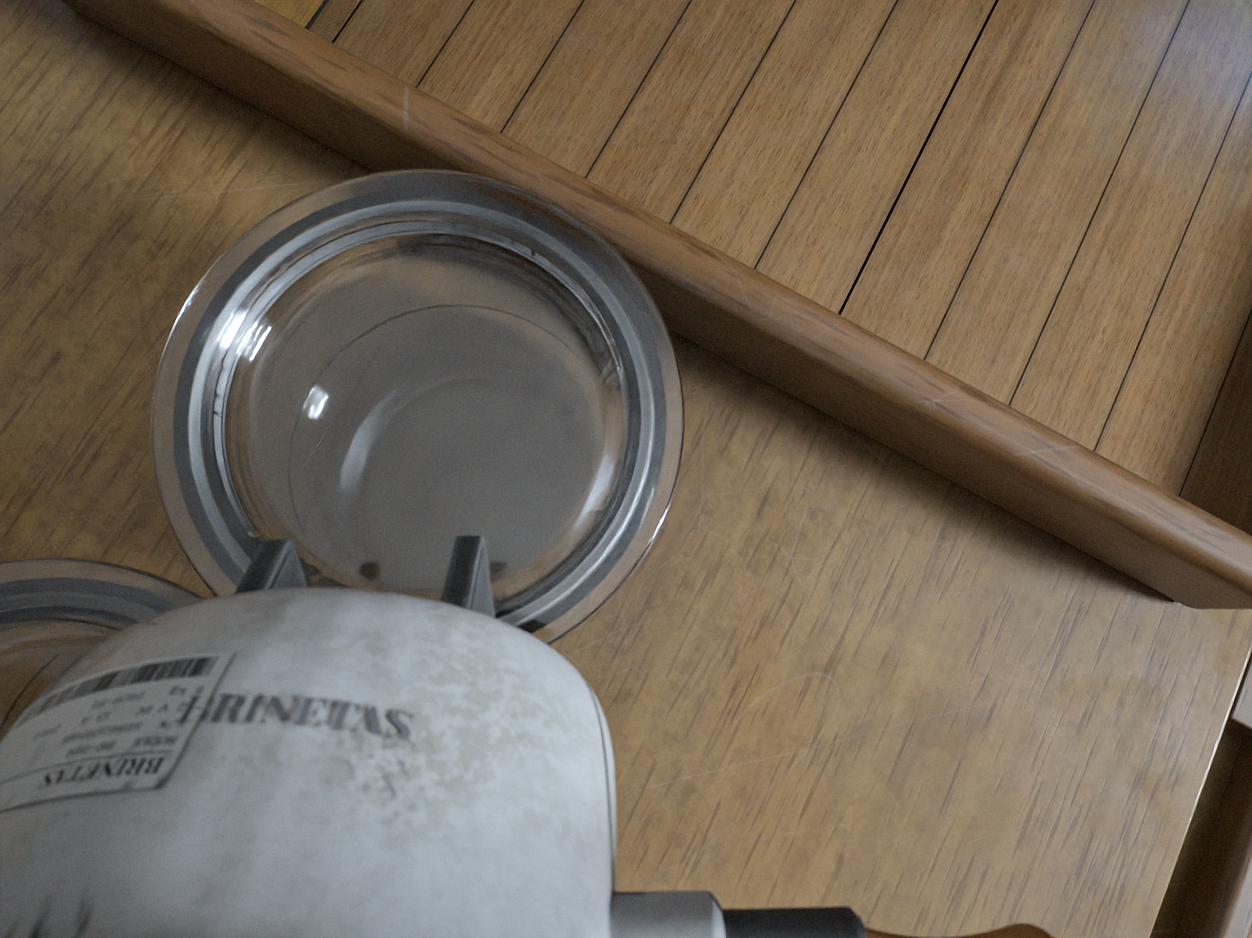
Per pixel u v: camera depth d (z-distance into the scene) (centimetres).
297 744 8.0
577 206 20.3
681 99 104.8
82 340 22.3
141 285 22.7
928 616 23.0
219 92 23.8
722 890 21.3
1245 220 108.9
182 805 7.4
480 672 9.4
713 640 22.4
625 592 22.4
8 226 22.6
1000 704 22.8
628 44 105.5
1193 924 22.9
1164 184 108.7
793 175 104.4
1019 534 23.6
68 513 21.5
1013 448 20.3
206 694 8.4
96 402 22.0
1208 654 23.5
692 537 22.8
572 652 22.0
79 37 23.7
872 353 20.3
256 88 22.1
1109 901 22.1
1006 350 102.8
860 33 108.6
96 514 21.6
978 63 109.4
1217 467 102.6
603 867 8.9
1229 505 101.9
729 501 23.1
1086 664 23.2
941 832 22.0
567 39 104.9
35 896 6.8
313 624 9.3
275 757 7.9
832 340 20.3
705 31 106.7
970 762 22.4
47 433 21.8
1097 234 106.7
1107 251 106.4
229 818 7.3
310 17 94.3
